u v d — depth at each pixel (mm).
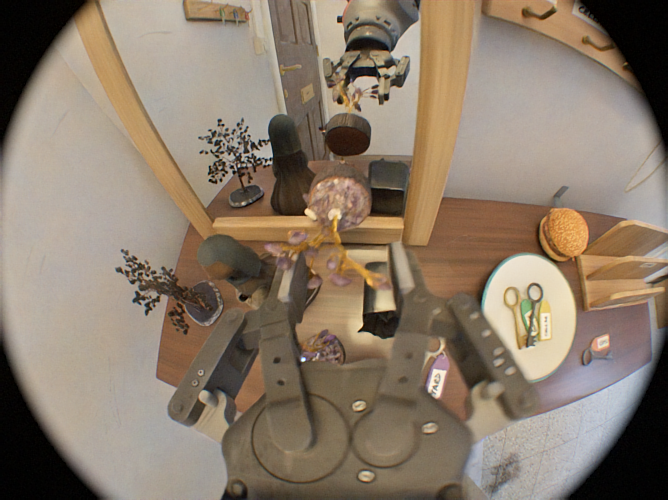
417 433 53
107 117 221
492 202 320
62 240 177
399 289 103
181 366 279
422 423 56
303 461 51
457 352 89
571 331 195
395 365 68
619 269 174
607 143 166
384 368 74
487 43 138
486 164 287
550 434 615
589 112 146
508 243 290
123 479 157
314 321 288
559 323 214
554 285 233
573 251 219
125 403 241
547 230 254
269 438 57
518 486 521
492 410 56
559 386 189
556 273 232
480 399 61
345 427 59
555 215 243
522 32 111
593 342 193
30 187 117
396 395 60
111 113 219
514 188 318
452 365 240
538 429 656
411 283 104
